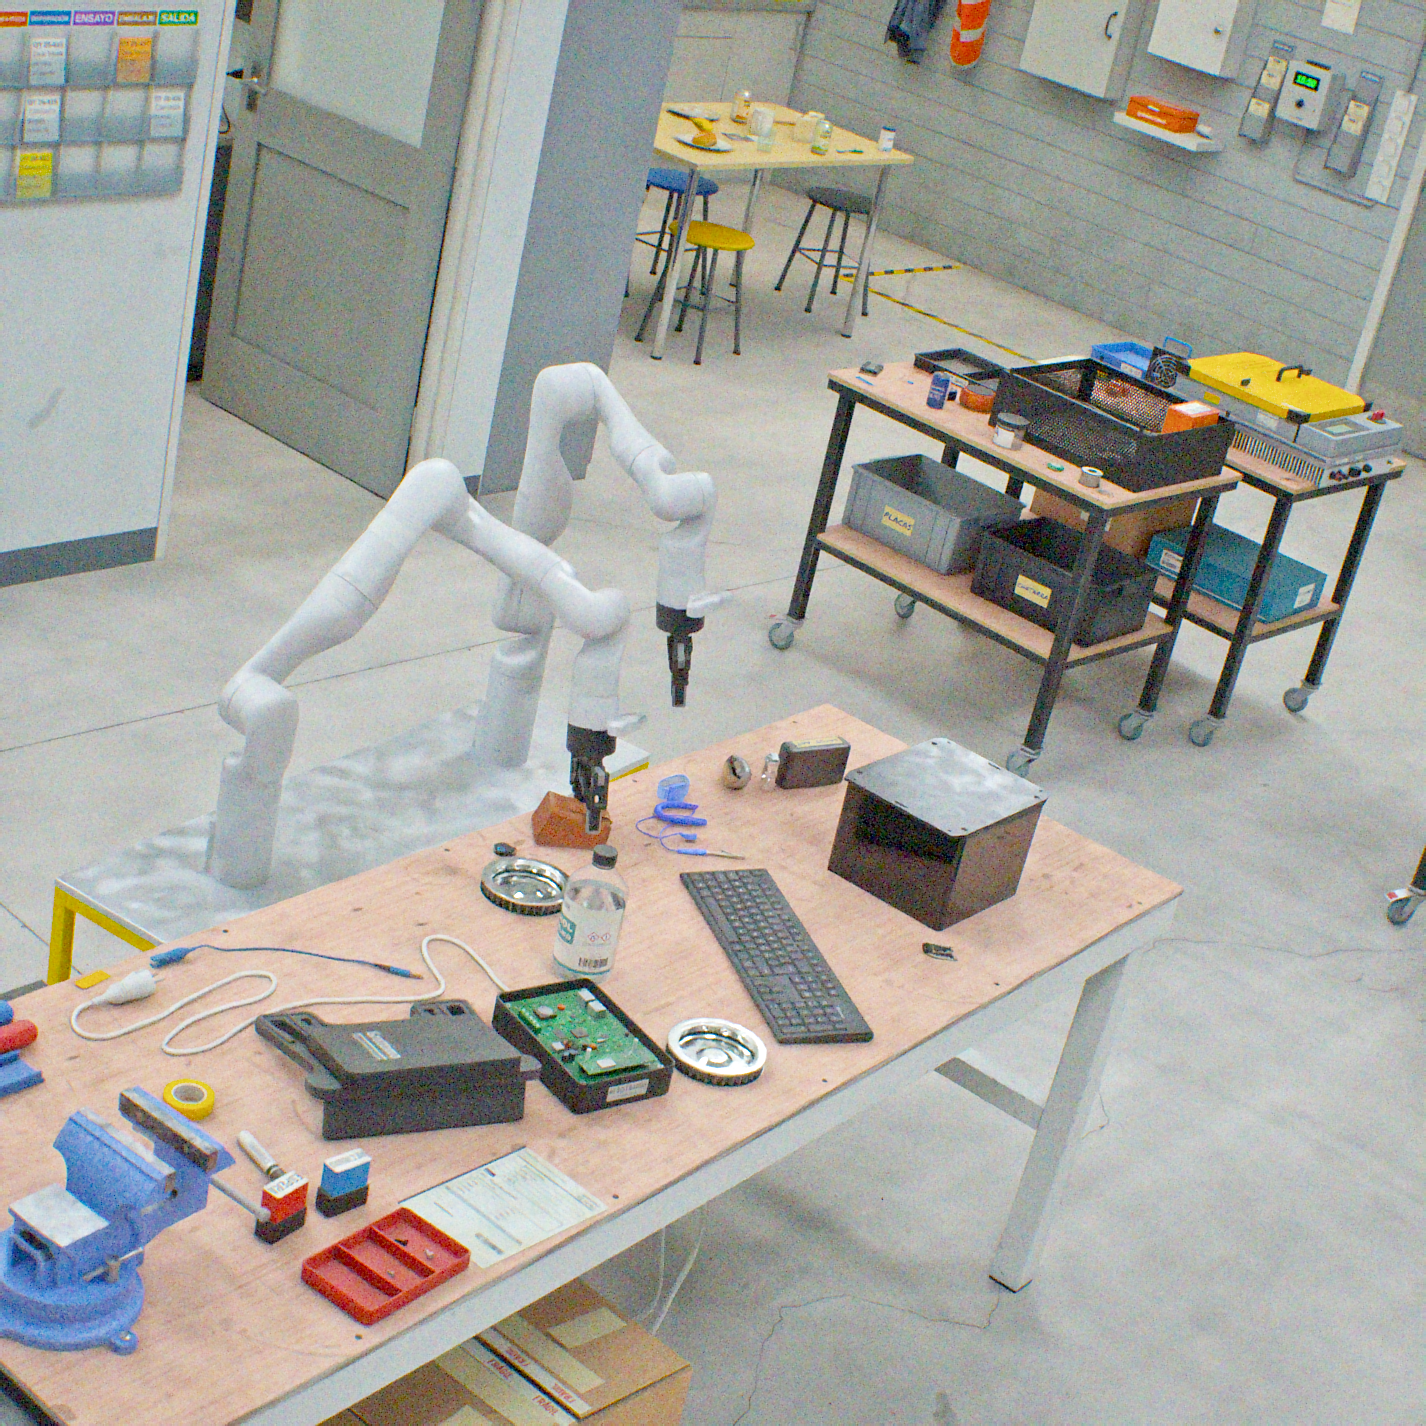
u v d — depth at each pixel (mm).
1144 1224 4558
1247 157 9959
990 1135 4729
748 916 3608
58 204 5620
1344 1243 4628
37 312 5715
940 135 10970
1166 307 10365
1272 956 5632
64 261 5706
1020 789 3813
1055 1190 4205
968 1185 4561
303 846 3840
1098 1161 4721
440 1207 2864
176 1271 2660
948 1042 3515
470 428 6979
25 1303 2490
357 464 7074
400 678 6008
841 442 6364
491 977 3335
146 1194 2513
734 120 9146
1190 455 6032
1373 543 8592
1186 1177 4730
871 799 3730
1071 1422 3997
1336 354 9870
